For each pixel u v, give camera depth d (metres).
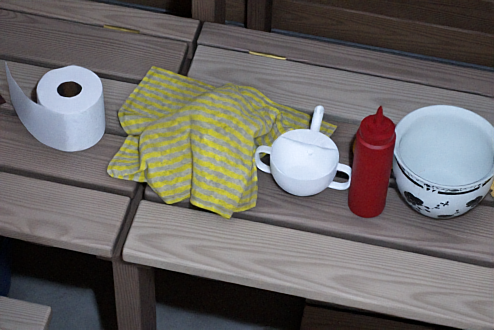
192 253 1.899
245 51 2.179
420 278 1.881
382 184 1.896
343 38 2.939
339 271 1.885
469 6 2.790
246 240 1.917
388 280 1.877
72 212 1.942
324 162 1.994
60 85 1.997
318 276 1.878
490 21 2.807
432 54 2.914
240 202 1.955
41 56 2.152
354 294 1.859
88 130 1.997
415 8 2.827
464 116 1.940
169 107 2.081
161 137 1.972
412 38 2.892
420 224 1.945
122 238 1.972
